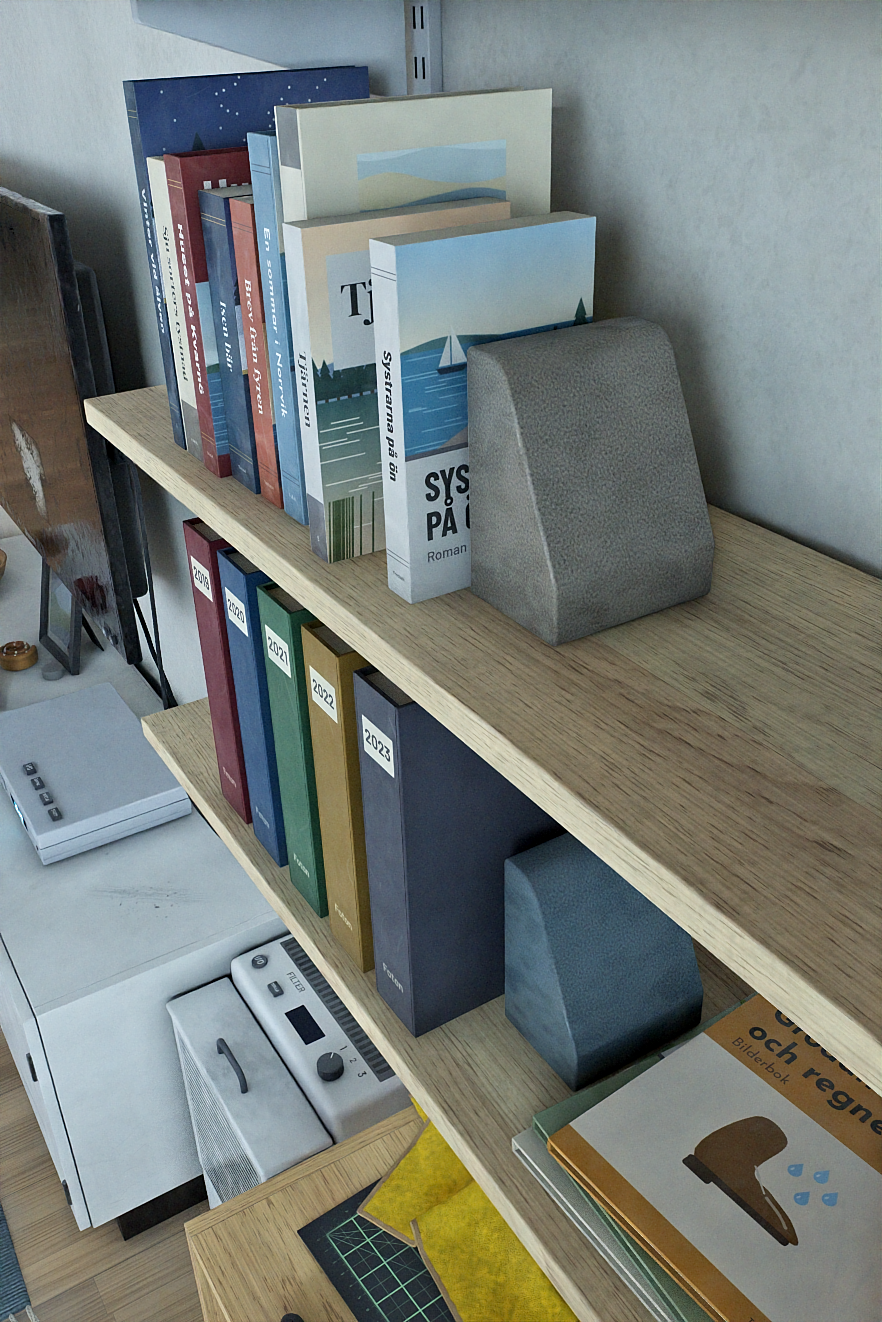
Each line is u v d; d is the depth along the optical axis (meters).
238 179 0.709
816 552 0.654
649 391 0.576
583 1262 0.615
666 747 0.493
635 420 0.573
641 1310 0.592
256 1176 1.329
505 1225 0.993
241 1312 0.950
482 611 0.605
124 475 1.541
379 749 0.666
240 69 1.136
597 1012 0.700
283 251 0.632
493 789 0.695
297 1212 1.026
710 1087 0.669
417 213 0.601
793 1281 0.568
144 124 0.732
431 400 0.570
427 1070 0.728
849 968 0.380
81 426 1.446
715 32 0.633
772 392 0.671
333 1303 0.954
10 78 1.832
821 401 0.642
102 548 1.532
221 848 1.690
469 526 0.613
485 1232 0.995
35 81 1.723
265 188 0.624
